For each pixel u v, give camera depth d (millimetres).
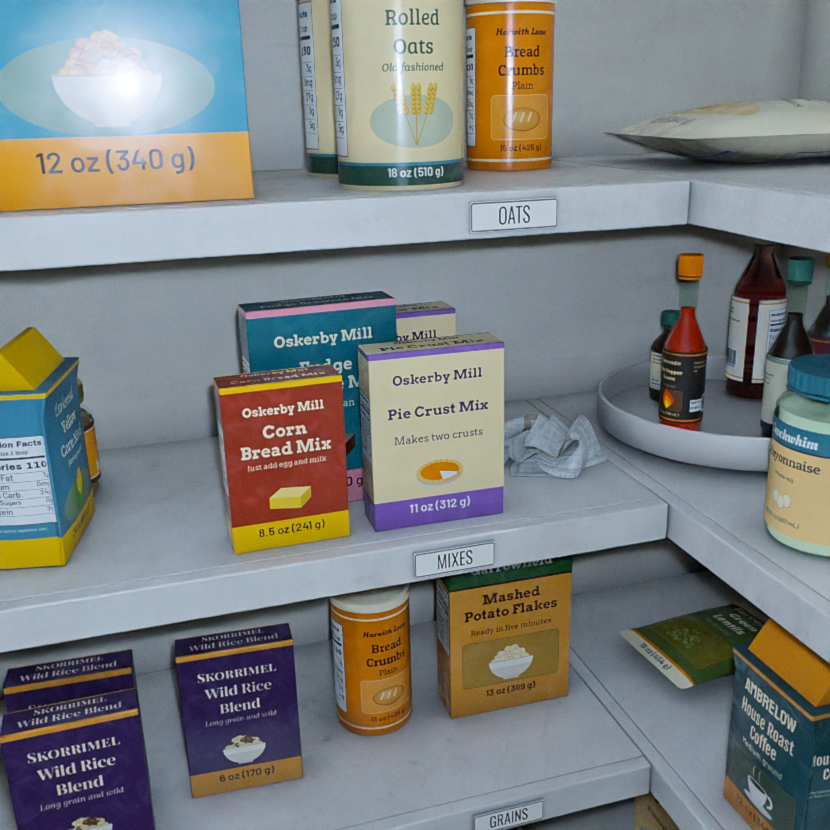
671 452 936
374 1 699
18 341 763
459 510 839
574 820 1378
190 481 942
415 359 783
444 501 832
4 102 641
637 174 838
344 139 751
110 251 656
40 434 740
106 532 835
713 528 815
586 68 1071
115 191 678
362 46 713
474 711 1040
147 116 670
